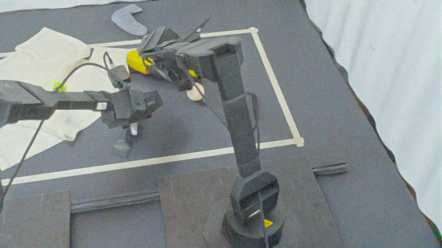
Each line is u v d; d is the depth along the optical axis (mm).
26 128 1247
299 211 1065
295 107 1343
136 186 1131
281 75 1440
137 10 1645
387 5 1155
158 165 1178
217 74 802
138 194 1091
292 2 1735
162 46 979
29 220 1025
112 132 1251
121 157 1192
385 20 1176
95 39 1535
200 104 1338
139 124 1275
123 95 1002
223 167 1181
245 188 889
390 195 1138
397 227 1076
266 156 1211
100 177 1146
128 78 1131
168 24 1609
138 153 1203
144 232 1044
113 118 963
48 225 1018
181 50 869
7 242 977
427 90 1046
